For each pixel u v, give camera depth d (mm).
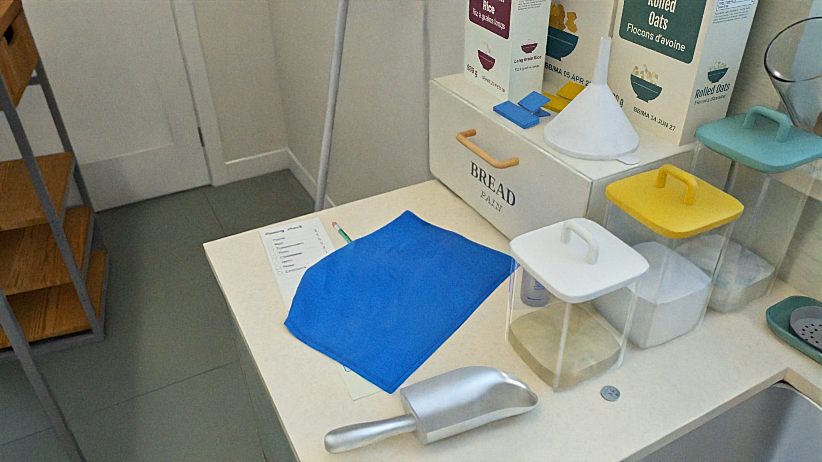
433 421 623
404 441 608
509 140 803
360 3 1769
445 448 601
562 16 867
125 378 1901
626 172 711
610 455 592
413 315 757
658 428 618
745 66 772
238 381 1887
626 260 613
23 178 1970
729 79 733
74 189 2586
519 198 819
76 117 2462
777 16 720
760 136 681
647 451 609
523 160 787
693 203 640
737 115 730
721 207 636
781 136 664
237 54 2637
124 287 2266
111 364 1950
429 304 770
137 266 2370
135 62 2467
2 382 1892
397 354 701
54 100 2033
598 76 721
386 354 700
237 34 2597
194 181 2822
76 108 2446
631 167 712
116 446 1698
